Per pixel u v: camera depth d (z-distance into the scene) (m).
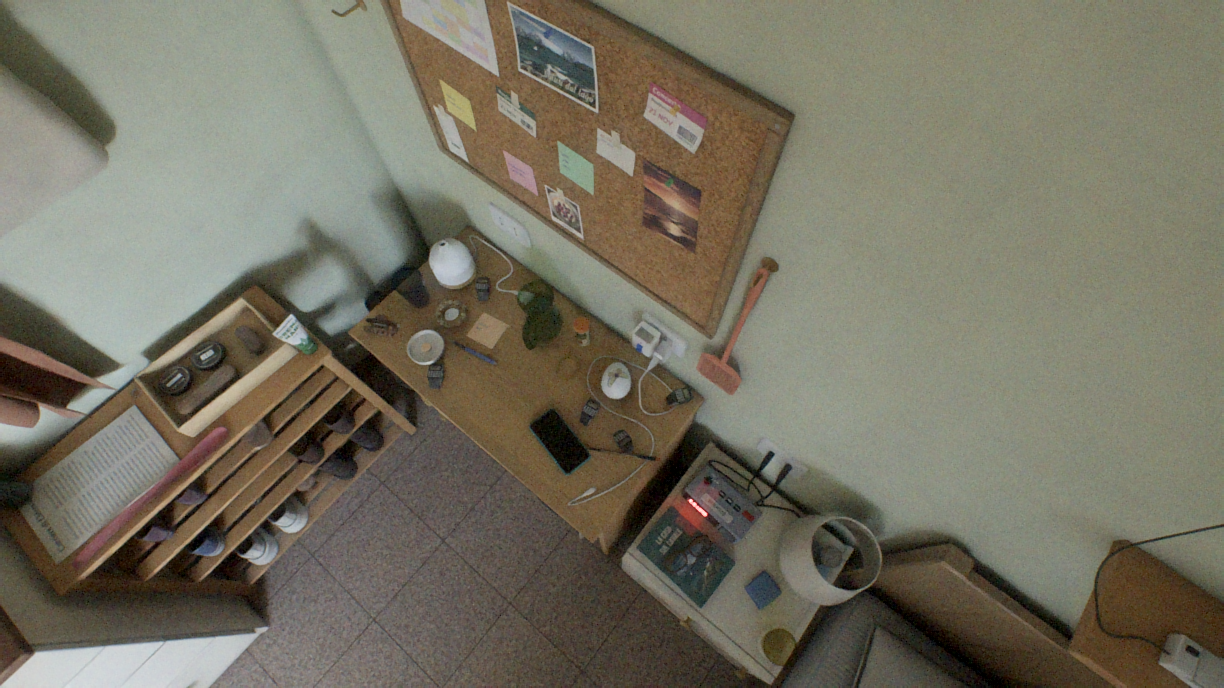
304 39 1.275
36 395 1.250
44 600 1.212
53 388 1.284
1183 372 0.528
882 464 1.037
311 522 1.897
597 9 0.660
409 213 1.875
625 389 1.323
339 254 1.735
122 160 1.131
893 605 1.460
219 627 1.622
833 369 0.910
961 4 0.427
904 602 1.386
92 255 1.189
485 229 1.507
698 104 0.661
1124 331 0.536
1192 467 0.599
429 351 1.403
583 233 1.113
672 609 1.776
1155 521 0.693
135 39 1.035
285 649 1.814
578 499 1.266
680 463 1.987
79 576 1.233
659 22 0.624
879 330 0.766
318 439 1.762
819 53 0.530
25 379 1.221
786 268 0.798
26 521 1.279
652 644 1.826
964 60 0.454
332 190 1.576
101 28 0.989
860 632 1.375
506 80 0.889
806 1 0.502
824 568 1.299
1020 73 0.435
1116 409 0.608
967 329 0.662
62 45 0.962
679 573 1.378
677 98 0.676
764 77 0.588
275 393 1.405
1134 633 0.705
